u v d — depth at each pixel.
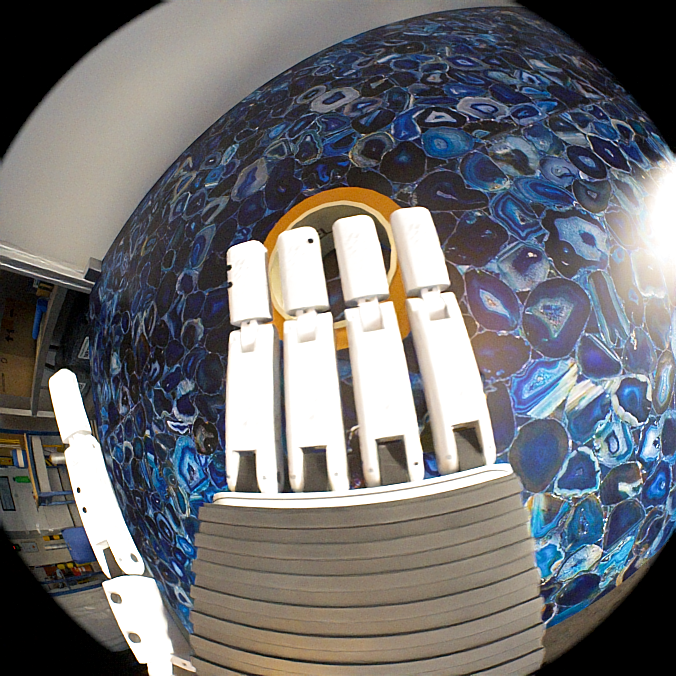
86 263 0.429
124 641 0.881
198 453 0.239
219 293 0.253
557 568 0.105
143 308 0.318
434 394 0.070
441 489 0.051
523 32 0.145
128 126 0.259
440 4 0.192
